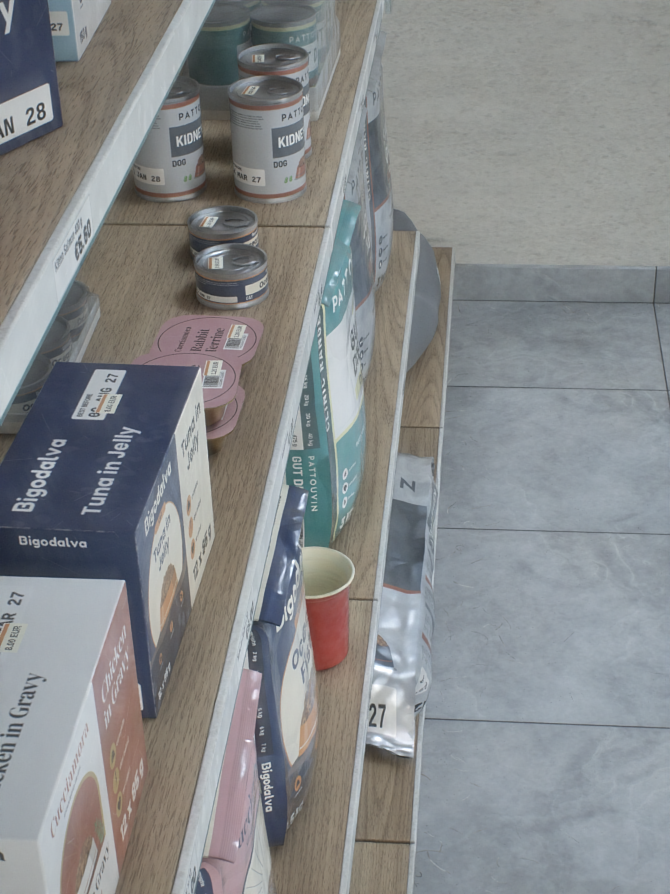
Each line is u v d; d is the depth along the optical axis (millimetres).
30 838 733
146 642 975
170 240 1600
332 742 1659
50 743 785
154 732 997
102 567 949
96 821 840
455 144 3440
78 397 1065
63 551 946
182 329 1386
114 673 873
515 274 3576
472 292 3608
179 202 1678
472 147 3440
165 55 1038
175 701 1021
